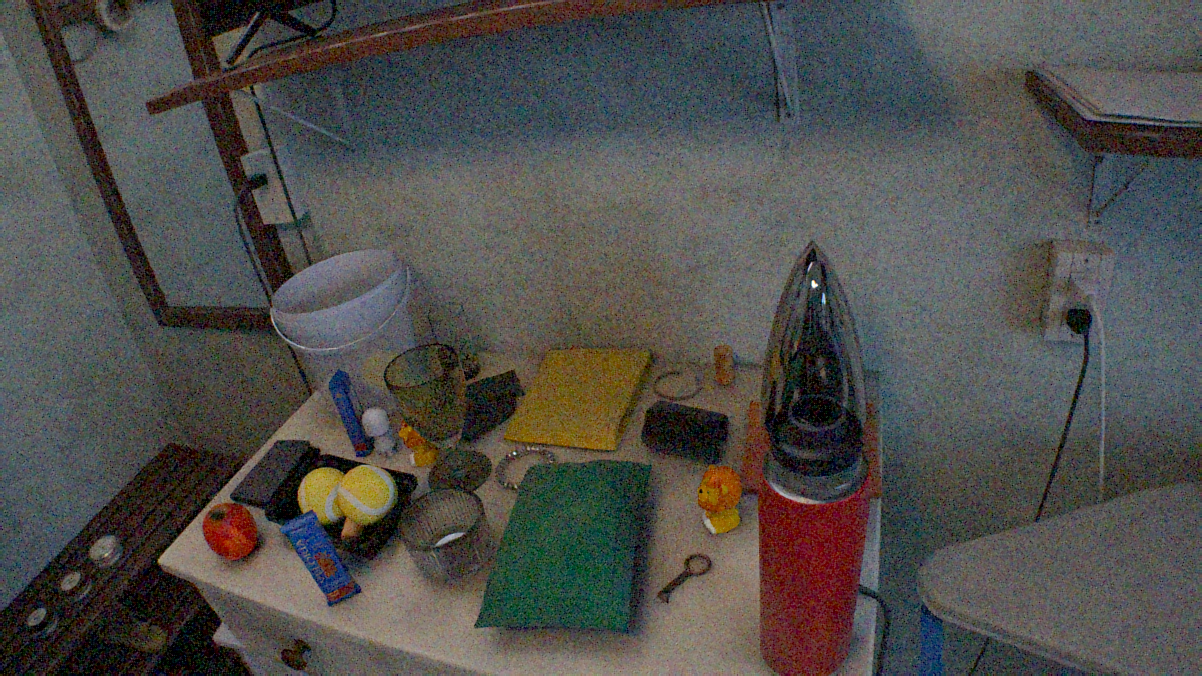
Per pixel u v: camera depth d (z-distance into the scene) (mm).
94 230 1277
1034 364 780
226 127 963
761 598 499
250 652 862
